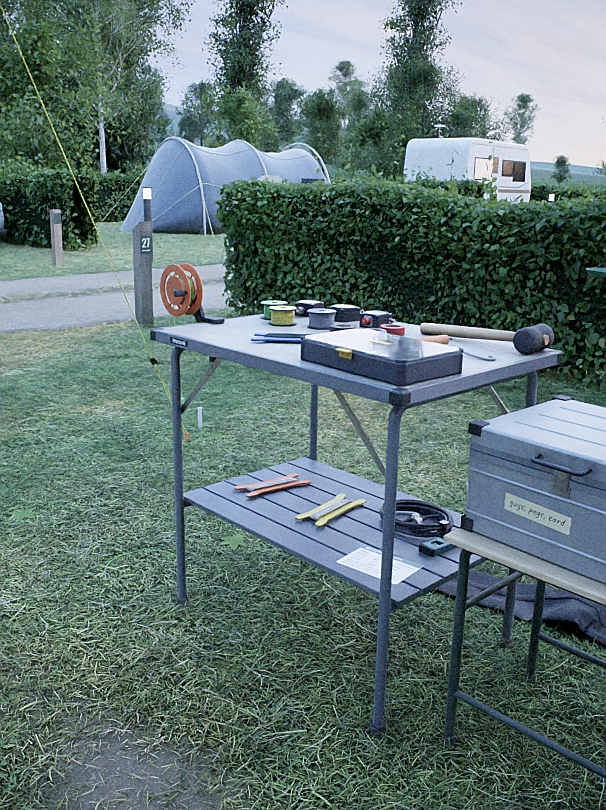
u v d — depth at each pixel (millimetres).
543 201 4082
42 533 2408
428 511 1860
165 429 3472
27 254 11502
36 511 2583
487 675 1738
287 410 3743
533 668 1714
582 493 1234
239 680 1722
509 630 1843
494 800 1384
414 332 1851
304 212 5410
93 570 2198
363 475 2952
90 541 2352
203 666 1760
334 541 1723
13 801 1356
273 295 5724
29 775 1412
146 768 1447
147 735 1539
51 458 3042
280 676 1739
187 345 1735
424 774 1436
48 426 3410
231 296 6178
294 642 1871
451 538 1395
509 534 1355
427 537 1741
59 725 1559
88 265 10060
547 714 1620
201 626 1888
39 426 3466
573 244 3927
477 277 4448
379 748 1493
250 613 1972
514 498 1334
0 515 2518
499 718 1420
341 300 5300
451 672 1483
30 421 3510
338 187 5073
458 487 2851
